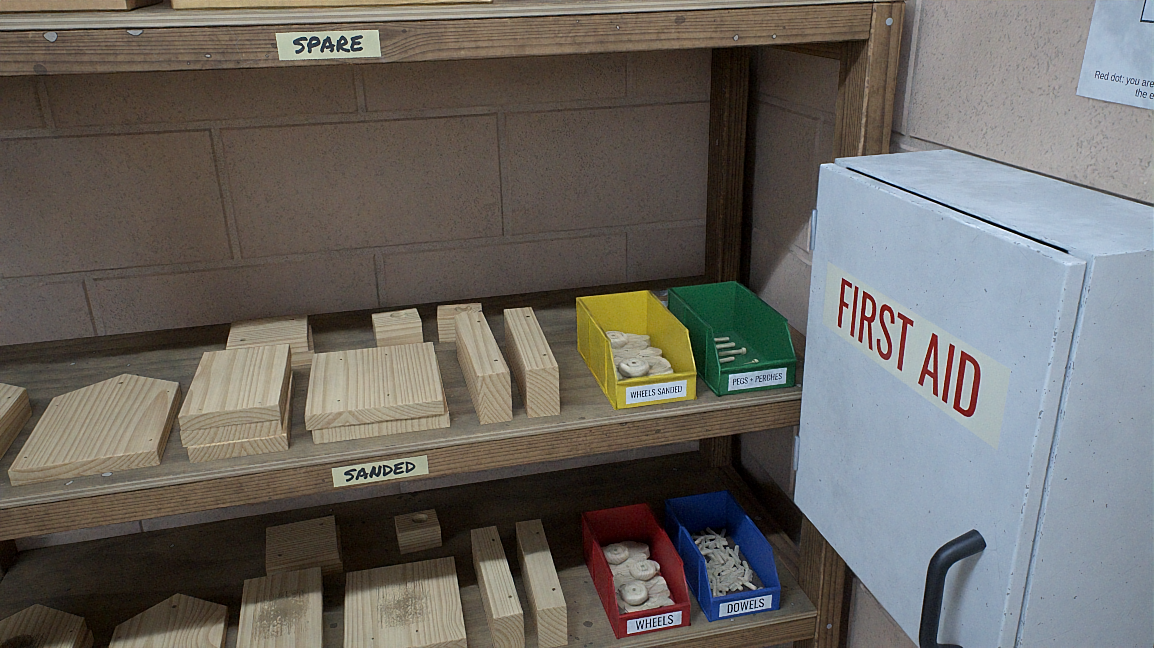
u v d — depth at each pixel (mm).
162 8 913
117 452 983
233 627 1257
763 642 1262
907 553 868
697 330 1161
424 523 1409
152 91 1253
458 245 1435
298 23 846
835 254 938
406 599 1242
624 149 1438
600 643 1207
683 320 1204
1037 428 678
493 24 886
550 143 1407
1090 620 762
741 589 1278
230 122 1293
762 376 1118
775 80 1362
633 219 1484
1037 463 689
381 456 1024
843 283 927
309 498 1526
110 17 809
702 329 1142
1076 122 807
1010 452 709
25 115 1229
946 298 765
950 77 967
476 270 1452
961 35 943
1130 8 741
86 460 971
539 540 1316
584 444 1081
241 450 1003
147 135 1271
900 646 1192
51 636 1197
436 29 876
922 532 839
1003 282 695
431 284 1443
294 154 1325
